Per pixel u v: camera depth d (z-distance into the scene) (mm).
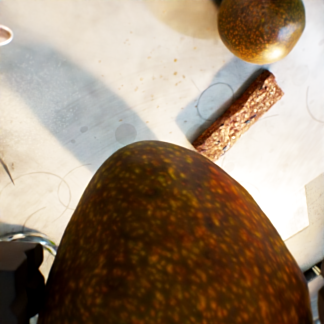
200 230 91
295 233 942
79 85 372
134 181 100
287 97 487
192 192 98
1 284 87
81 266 91
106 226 94
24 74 346
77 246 96
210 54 411
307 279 1048
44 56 345
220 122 456
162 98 416
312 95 502
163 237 89
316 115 525
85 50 357
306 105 508
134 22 361
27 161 392
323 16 443
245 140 497
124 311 81
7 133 368
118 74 382
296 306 91
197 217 93
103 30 354
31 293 98
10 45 329
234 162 510
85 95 379
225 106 455
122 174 103
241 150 504
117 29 358
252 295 84
